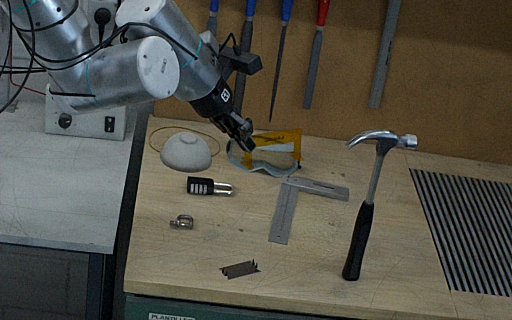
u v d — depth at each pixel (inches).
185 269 66.99
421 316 64.27
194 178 76.45
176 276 66.22
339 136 85.62
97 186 75.89
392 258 69.75
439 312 64.31
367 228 64.00
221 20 80.33
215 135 84.73
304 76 82.46
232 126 61.30
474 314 64.31
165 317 67.80
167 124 85.95
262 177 78.81
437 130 83.64
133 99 54.82
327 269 68.00
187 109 86.14
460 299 65.76
